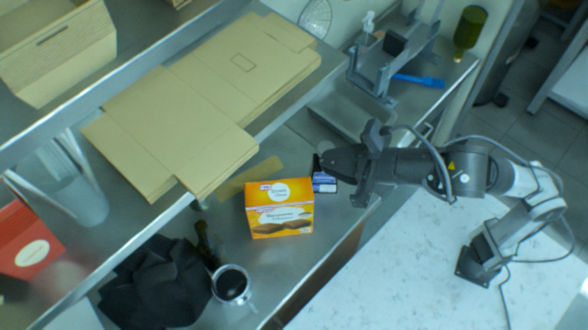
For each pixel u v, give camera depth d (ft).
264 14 3.140
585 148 7.641
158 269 3.330
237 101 2.601
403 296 3.577
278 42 2.851
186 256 3.571
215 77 2.700
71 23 1.333
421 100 4.667
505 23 4.492
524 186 2.211
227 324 3.318
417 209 3.977
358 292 3.598
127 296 3.412
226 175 2.421
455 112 5.843
